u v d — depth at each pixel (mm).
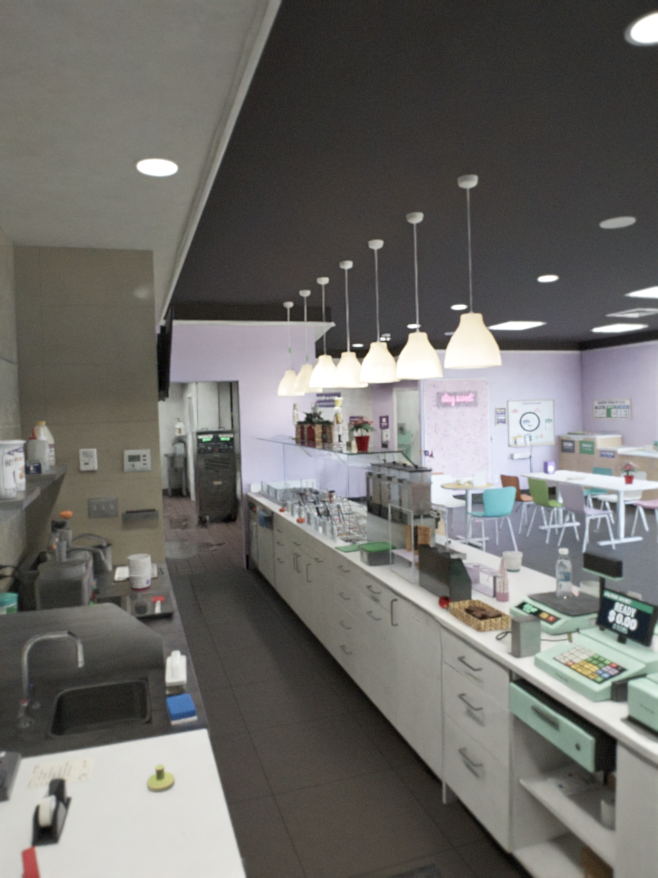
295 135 2543
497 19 1784
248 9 1416
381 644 3292
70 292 3402
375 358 4186
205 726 1662
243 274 5125
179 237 3293
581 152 2776
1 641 1920
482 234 4116
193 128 2024
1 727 1667
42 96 1769
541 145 2695
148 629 2061
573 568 6439
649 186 3230
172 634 2378
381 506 3853
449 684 2582
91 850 1176
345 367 4763
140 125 1985
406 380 12434
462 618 2510
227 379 6731
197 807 1310
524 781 2159
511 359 11328
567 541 7713
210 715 3528
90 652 2005
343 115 2378
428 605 2750
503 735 2204
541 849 2186
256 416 6843
